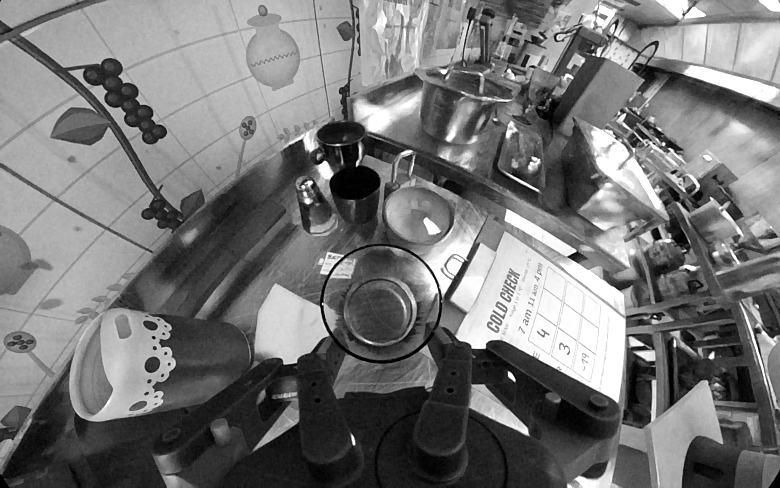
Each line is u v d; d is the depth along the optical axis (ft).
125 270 0.441
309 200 0.634
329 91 0.968
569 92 1.540
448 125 1.023
